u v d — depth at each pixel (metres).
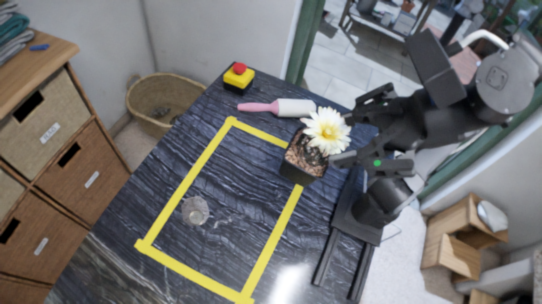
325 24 2.463
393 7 3.223
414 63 0.199
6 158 0.480
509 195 0.948
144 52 1.324
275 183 0.593
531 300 0.781
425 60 0.189
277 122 0.692
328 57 2.111
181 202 0.539
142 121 1.266
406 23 2.151
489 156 0.928
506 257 1.246
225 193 0.564
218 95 0.720
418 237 1.315
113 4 0.946
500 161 0.860
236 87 0.707
